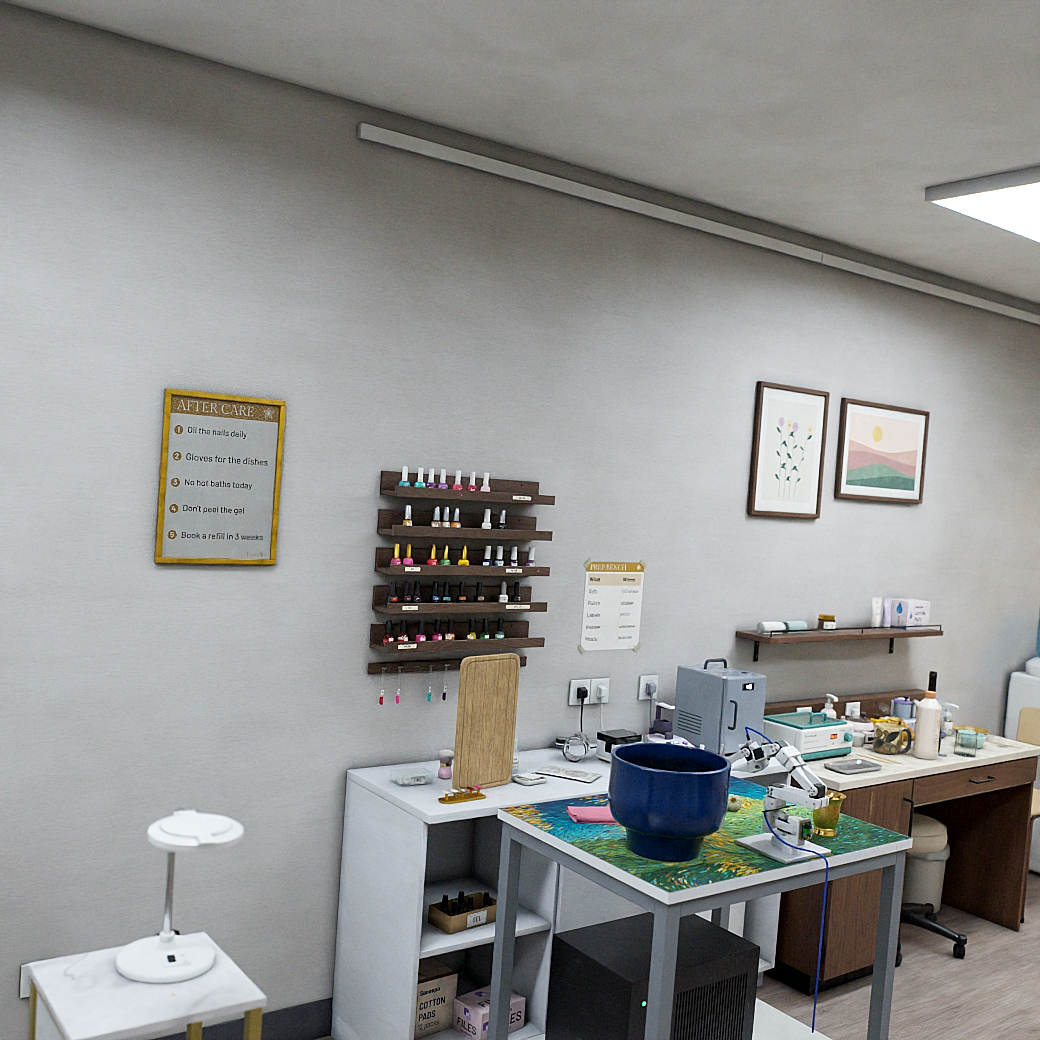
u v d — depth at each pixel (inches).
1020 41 92.61
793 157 129.42
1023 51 94.57
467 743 119.60
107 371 107.39
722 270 156.05
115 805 110.78
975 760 160.86
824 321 169.85
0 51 99.62
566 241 139.38
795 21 92.37
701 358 154.81
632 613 150.38
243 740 118.46
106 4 98.69
